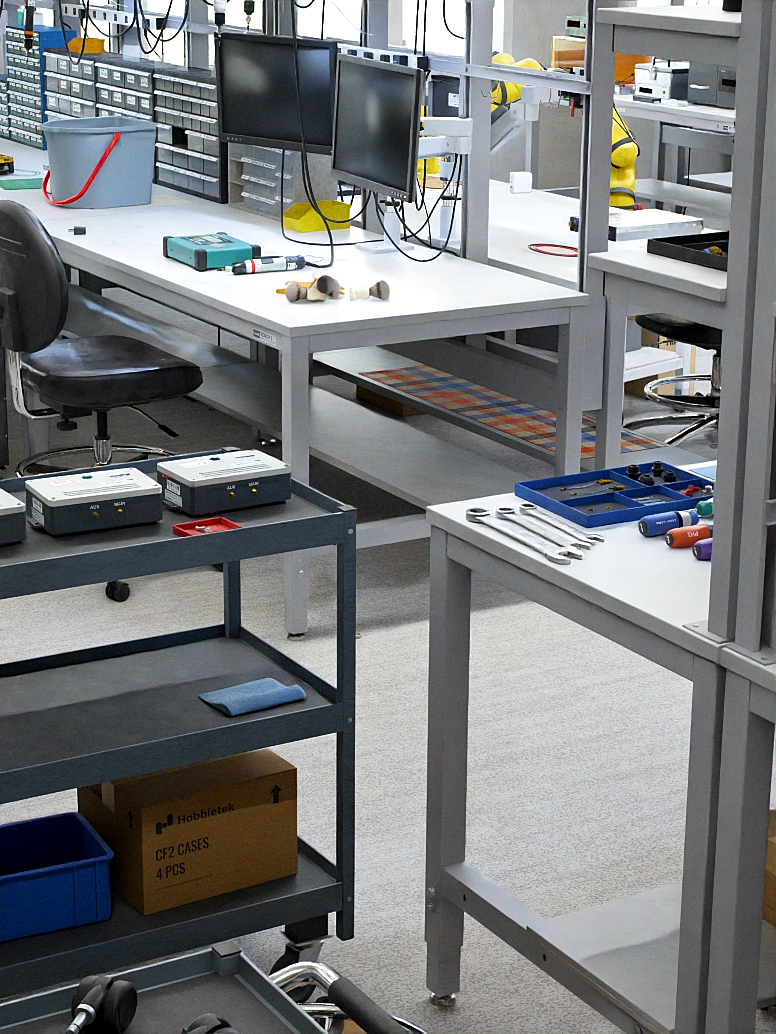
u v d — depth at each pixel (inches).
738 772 114.95
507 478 234.91
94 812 146.32
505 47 476.86
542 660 213.17
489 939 157.57
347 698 141.39
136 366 227.66
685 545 131.25
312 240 255.89
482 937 157.85
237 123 262.42
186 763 136.35
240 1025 85.92
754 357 109.86
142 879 141.36
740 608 113.71
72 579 128.95
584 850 171.99
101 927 140.47
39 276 220.80
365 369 285.24
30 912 138.51
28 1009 86.24
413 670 210.20
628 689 205.84
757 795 115.49
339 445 247.68
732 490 112.91
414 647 216.40
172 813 141.24
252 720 138.18
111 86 307.74
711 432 281.12
